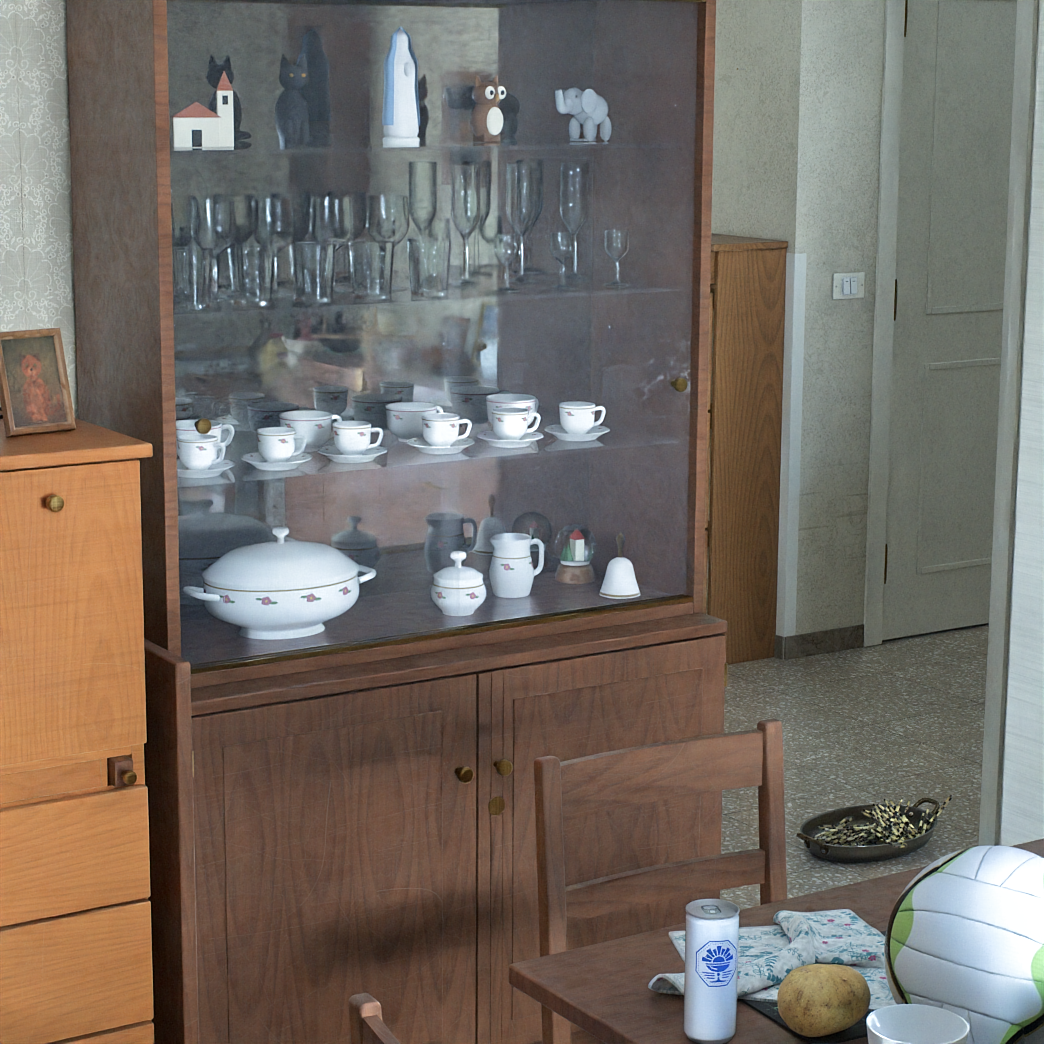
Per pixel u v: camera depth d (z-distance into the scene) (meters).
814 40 6.567
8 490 3.172
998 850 2.241
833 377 6.811
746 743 3.112
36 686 3.242
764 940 2.574
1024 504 4.812
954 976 2.167
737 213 6.863
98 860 3.338
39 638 3.232
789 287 6.689
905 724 6.212
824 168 6.663
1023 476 4.806
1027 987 2.152
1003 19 6.938
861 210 6.763
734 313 6.617
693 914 2.283
